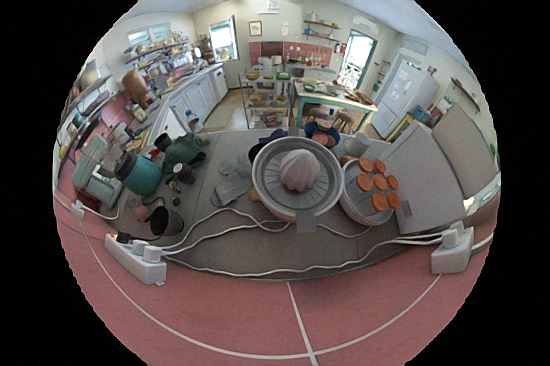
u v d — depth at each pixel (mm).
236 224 312
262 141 469
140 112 614
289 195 199
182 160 378
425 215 179
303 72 2080
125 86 470
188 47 1318
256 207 339
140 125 675
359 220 277
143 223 278
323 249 280
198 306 93
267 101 1459
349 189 335
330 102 1229
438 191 143
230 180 372
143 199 326
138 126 673
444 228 179
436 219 138
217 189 342
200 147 460
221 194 335
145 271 92
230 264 256
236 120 2078
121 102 534
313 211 158
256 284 213
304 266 259
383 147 496
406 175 266
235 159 414
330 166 214
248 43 1825
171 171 373
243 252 275
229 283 201
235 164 396
